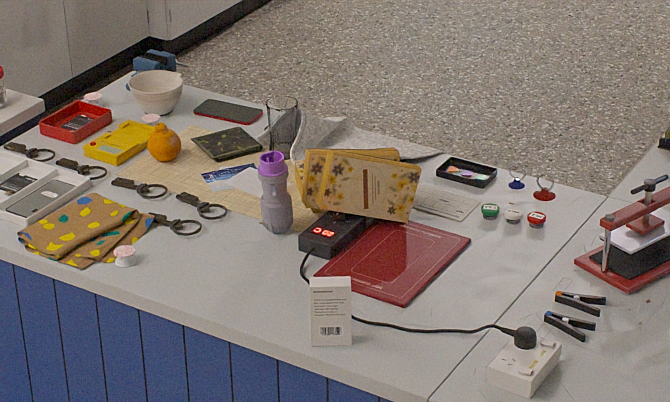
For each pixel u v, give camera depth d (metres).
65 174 2.873
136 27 5.339
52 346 2.712
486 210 2.701
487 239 2.650
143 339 2.556
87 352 2.662
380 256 2.586
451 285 2.515
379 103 5.116
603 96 5.139
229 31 5.715
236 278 2.544
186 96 3.211
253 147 2.951
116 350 2.612
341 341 2.355
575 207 2.750
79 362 2.689
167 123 3.092
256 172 2.883
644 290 2.495
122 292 2.523
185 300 2.485
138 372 2.606
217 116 3.102
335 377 2.325
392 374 2.289
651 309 2.443
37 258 2.614
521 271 2.552
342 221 2.645
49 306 2.662
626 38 5.593
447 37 5.632
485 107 5.075
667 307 2.448
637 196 2.784
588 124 4.945
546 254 2.602
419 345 2.358
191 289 2.515
